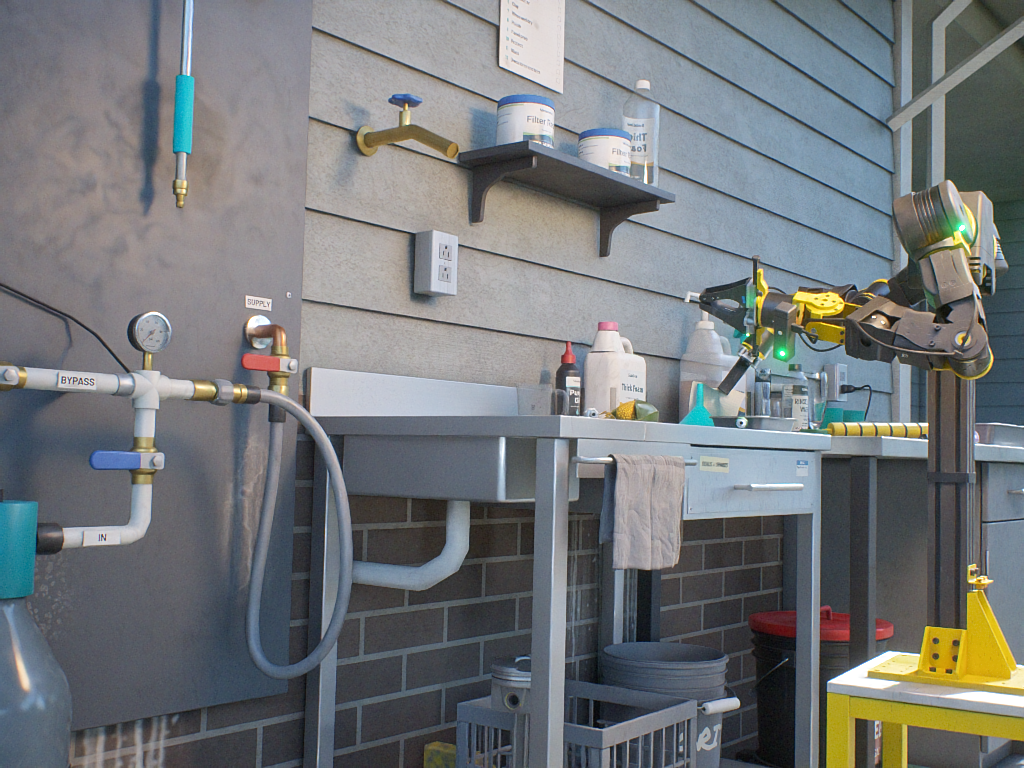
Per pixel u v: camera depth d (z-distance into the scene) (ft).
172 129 5.558
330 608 6.164
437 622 7.065
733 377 7.724
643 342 8.969
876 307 5.656
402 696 6.817
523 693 5.622
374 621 6.649
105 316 5.263
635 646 7.701
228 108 5.819
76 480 5.134
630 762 7.039
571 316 8.240
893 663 6.203
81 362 5.166
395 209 6.856
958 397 6.072
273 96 6.050
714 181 9.897
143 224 5.424
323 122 6.448
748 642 10.221
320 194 6.394
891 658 6.364
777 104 10.872
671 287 9.309
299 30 6.197
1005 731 5.368
